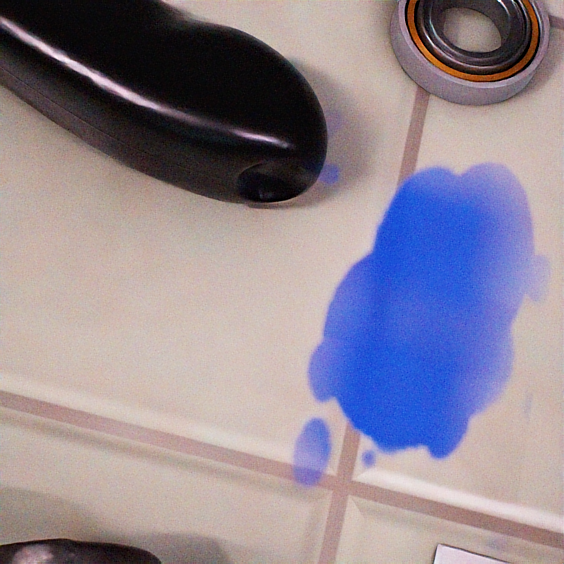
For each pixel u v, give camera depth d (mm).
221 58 271
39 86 273
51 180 283
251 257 284
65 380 269
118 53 268
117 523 260
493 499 273
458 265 289
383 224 290
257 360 276
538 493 275
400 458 273
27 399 266
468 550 268
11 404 265
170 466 266
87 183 284
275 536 264
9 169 283
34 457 262
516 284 290
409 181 295
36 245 278
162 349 274
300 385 275
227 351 276
